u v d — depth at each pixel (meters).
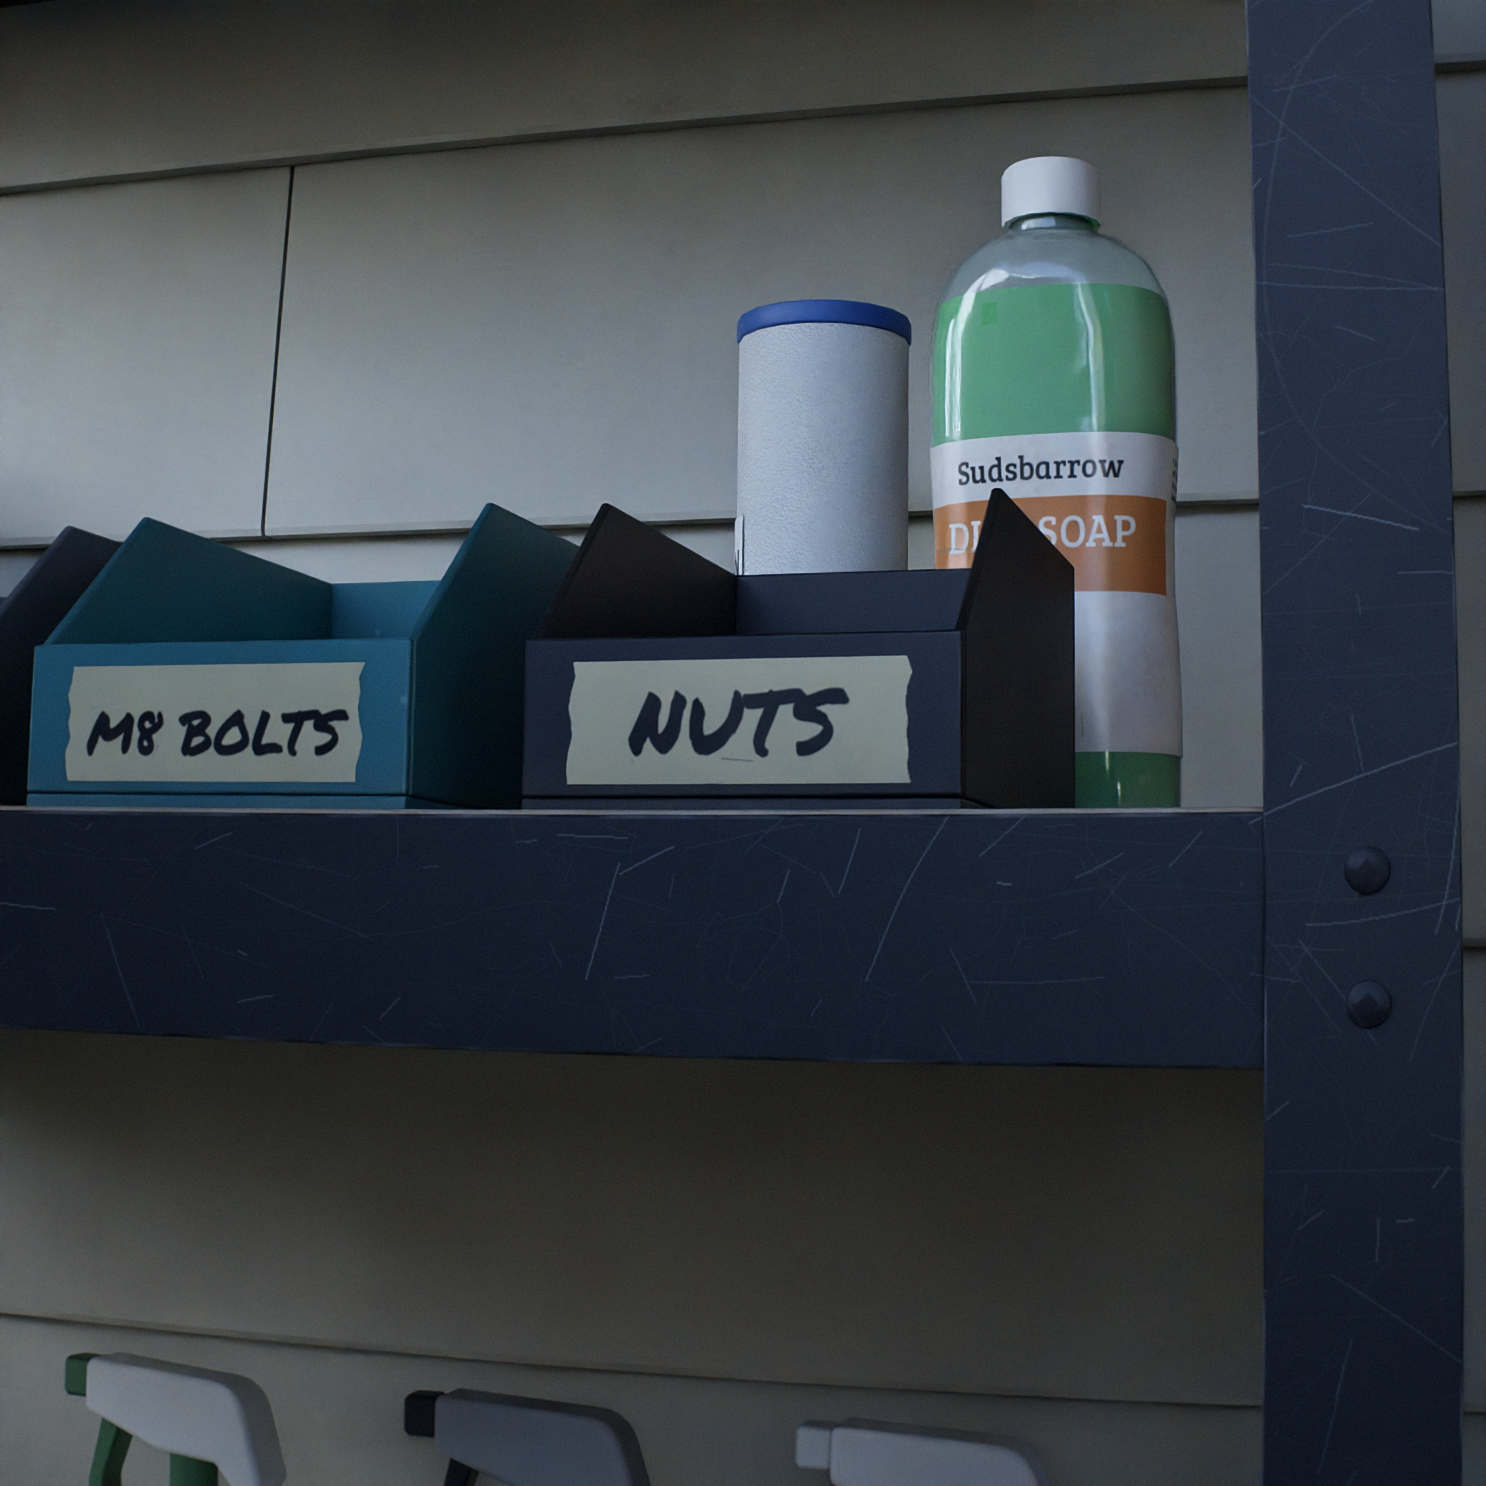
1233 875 0.470
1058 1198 0.940
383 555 1.074
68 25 1.163
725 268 1.043
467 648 0.581
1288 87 0.488
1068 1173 0.941
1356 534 0.470
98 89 1.148
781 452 0.859
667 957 0.501
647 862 0.505
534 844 0.513
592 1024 0.503
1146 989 0.471
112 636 0.609
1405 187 0.478
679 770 0.532
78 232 1.147
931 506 0.994
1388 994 0.454
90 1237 1.057
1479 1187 0.894
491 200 1.084
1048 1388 0.924
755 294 1.037
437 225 1.090
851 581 0.691
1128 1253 0.927
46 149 1.150
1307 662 0.469
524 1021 0.508
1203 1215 0.922
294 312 1.102
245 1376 1.034
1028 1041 0.477
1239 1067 0.464
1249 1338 0.907
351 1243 1.021
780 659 0.529
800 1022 0.491
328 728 0.552
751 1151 0.980
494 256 1.078
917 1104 0.964
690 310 1.044
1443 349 0.471
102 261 1.140
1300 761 0.467
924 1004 0.484
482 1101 1.018
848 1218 0.962
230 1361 1.037
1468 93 0.964
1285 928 0.463
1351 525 0.471
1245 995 0.466
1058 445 0.717
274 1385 1.029
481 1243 1.004
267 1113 1.045
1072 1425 0.930
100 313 1.133
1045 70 1.008
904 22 1.031
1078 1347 0.925
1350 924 0.459
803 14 1.046
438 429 1.067
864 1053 0.486
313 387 1.090
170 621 0.637
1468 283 0.948
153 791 0.563
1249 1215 0.917
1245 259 0.977
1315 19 0.488
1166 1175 0.930
